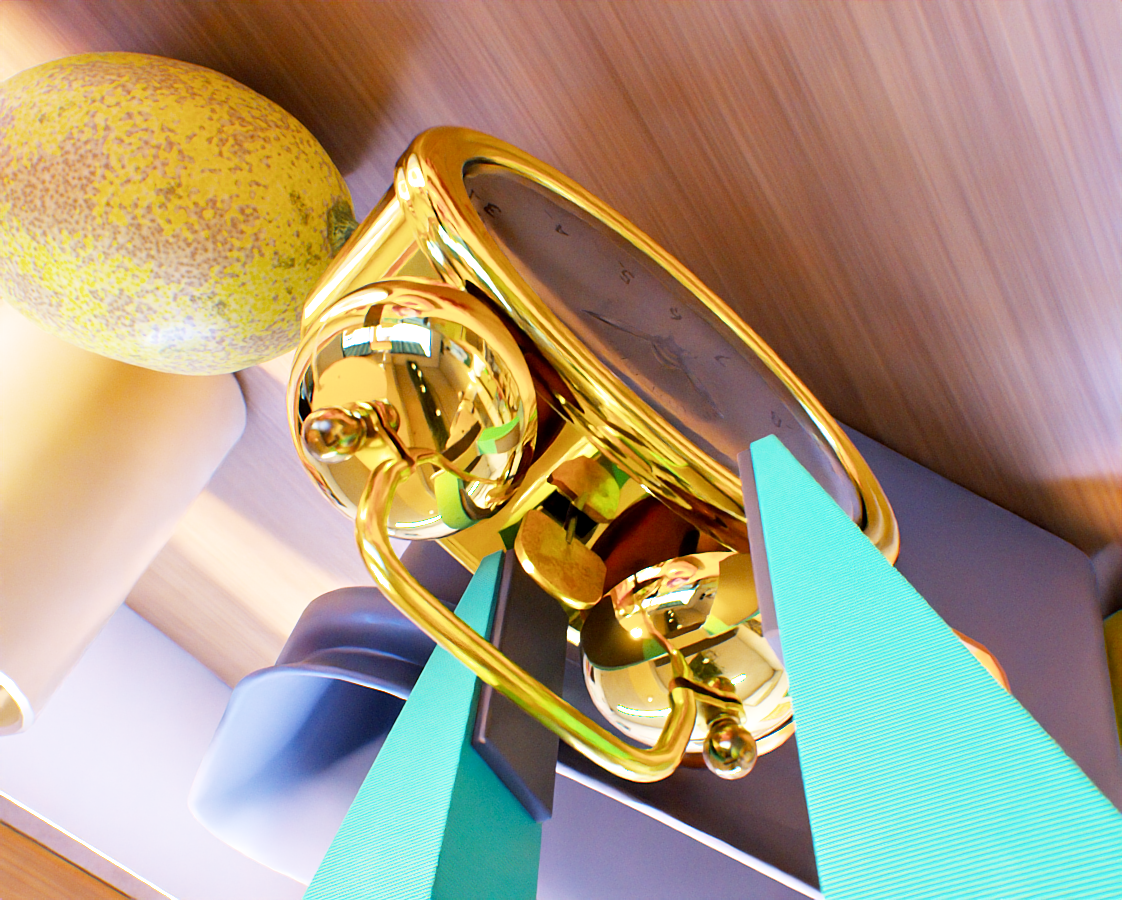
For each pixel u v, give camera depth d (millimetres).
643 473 129
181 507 345
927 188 237
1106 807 68
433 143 142
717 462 134
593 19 231
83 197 227
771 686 126
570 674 193
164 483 331
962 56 214
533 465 133
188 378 340
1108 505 290
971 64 215
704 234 263
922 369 274
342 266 148
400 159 144
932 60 217
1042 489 293
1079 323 251
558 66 241
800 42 221
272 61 264
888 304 262
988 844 70
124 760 515
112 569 315
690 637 122
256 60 265
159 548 345
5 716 322
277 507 418
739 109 236
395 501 120
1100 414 269
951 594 269
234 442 372
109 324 241
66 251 231
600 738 107
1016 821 70
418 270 135
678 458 129
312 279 248
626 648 125
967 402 278
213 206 229
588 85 243
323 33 254
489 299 128
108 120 228
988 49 212
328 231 248
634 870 295
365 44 252
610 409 127
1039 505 297
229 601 491
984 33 210
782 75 228
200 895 535
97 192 226
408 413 116
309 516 416
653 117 244
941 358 270
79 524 303
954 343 265
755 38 224
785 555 104
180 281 233
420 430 116
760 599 102
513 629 123
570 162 259
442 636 104
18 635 286
